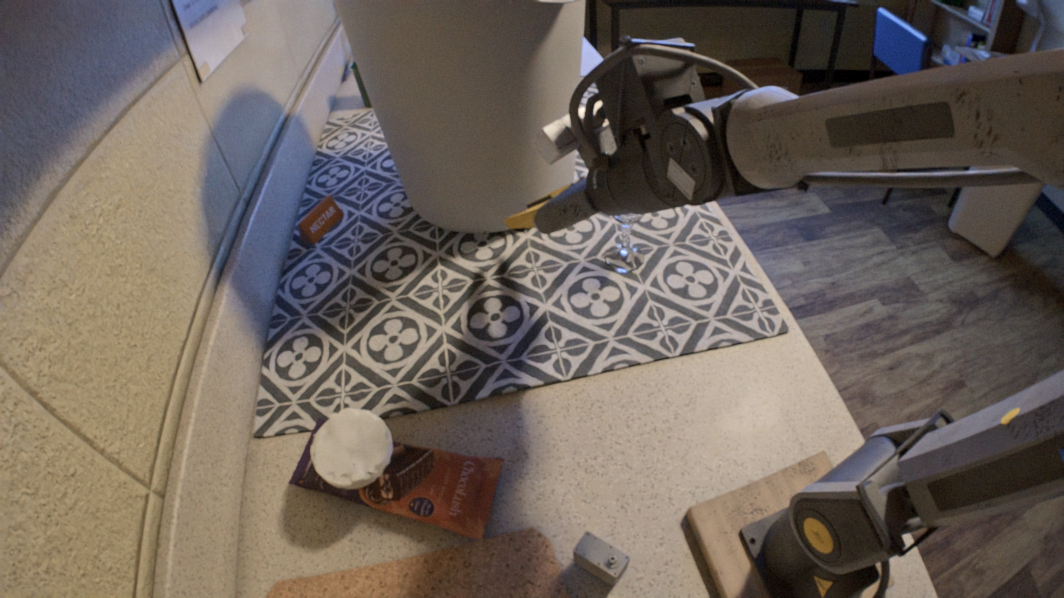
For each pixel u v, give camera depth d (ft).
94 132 0.973
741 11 8.594
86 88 0.924
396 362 1.723
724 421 1.489
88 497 0.770
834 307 5.511
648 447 1.455
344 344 1.792
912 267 5.857
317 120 2.939
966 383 4.521
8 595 0.437
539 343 1.740
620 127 1.114
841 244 6.256
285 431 1.540
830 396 1.502
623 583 1.179
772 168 0.750
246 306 1.716
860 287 5.692
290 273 2.089
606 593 1.164
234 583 1.159
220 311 1.519
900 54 5.587
